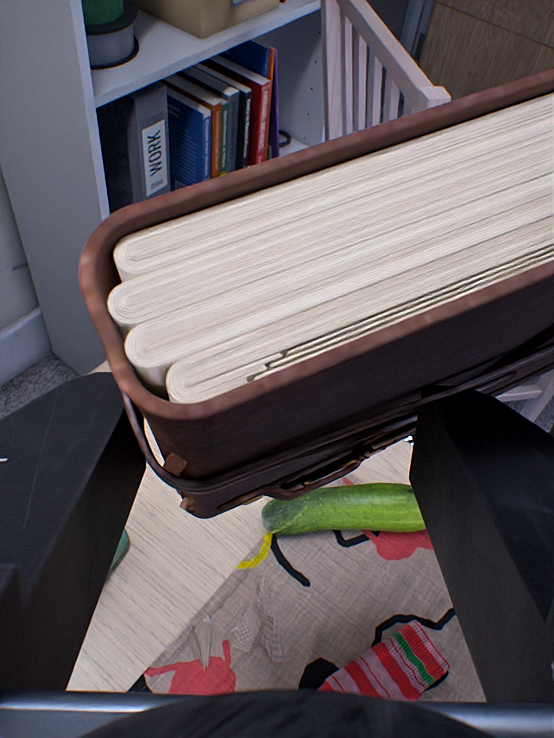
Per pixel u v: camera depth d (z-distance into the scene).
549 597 0.081
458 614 0.110
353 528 0.588
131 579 0.556
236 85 1.254
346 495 0.584
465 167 0.086
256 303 0.077
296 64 1.470
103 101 0.957
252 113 1.326
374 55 0.867
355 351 0.074
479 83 2.372
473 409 0.132
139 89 1.043
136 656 0.517
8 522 0.090
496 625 0.093
